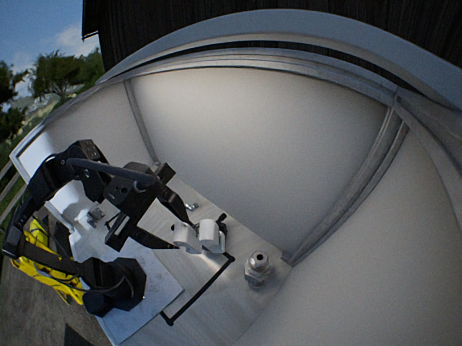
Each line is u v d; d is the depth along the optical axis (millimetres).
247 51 169
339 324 70
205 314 380
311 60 128
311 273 240
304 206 320
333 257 188
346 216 220
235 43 459
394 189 100
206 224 238
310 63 136
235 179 445
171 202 223
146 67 342
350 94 140
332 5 148
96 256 494
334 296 112
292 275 386
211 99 315
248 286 438
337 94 153
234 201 529
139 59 133
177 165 702
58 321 493
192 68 287
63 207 520
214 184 555
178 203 235
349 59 258
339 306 90
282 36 56
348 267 125
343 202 212
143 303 385
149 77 416
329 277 156
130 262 475
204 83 296
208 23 64
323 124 194
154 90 445
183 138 509
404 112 61
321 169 241
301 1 196
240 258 506
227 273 472
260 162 337
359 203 190
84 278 266
